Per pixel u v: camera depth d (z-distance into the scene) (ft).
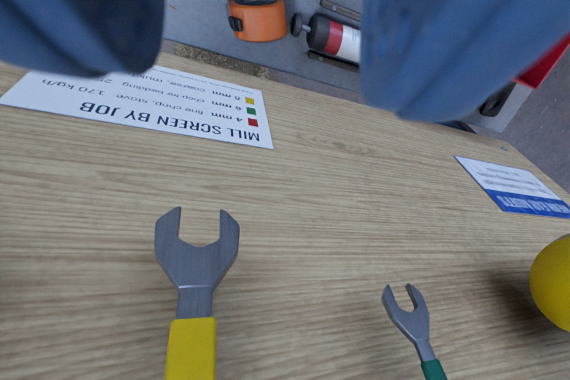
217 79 1.294
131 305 0.522
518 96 2.173
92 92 0.912
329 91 4.616
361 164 1.196
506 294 0.916
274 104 1.314
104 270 0.549
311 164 1.064
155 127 0.897
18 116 0.744
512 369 0.715
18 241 0.533
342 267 0.761
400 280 0.800
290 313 0.618
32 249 0.531
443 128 1.945
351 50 1.505
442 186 1.311
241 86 1.317
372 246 0.860
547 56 1.610
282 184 0.922
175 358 0.368
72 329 0.467
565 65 5.484
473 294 0.863
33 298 0.479
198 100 1.100
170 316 0.532
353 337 0.629
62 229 0.577
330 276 0.726
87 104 0.863
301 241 0.776
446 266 0.913
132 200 0.683
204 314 0.420
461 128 2.362
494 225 1.217
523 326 0.838
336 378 0.555
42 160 0.675
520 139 6.523
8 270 0.495
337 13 1.498
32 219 0.570
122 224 0.630
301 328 0.602
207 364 0.376
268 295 0.630
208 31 1.406
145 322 0.511
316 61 1.628
